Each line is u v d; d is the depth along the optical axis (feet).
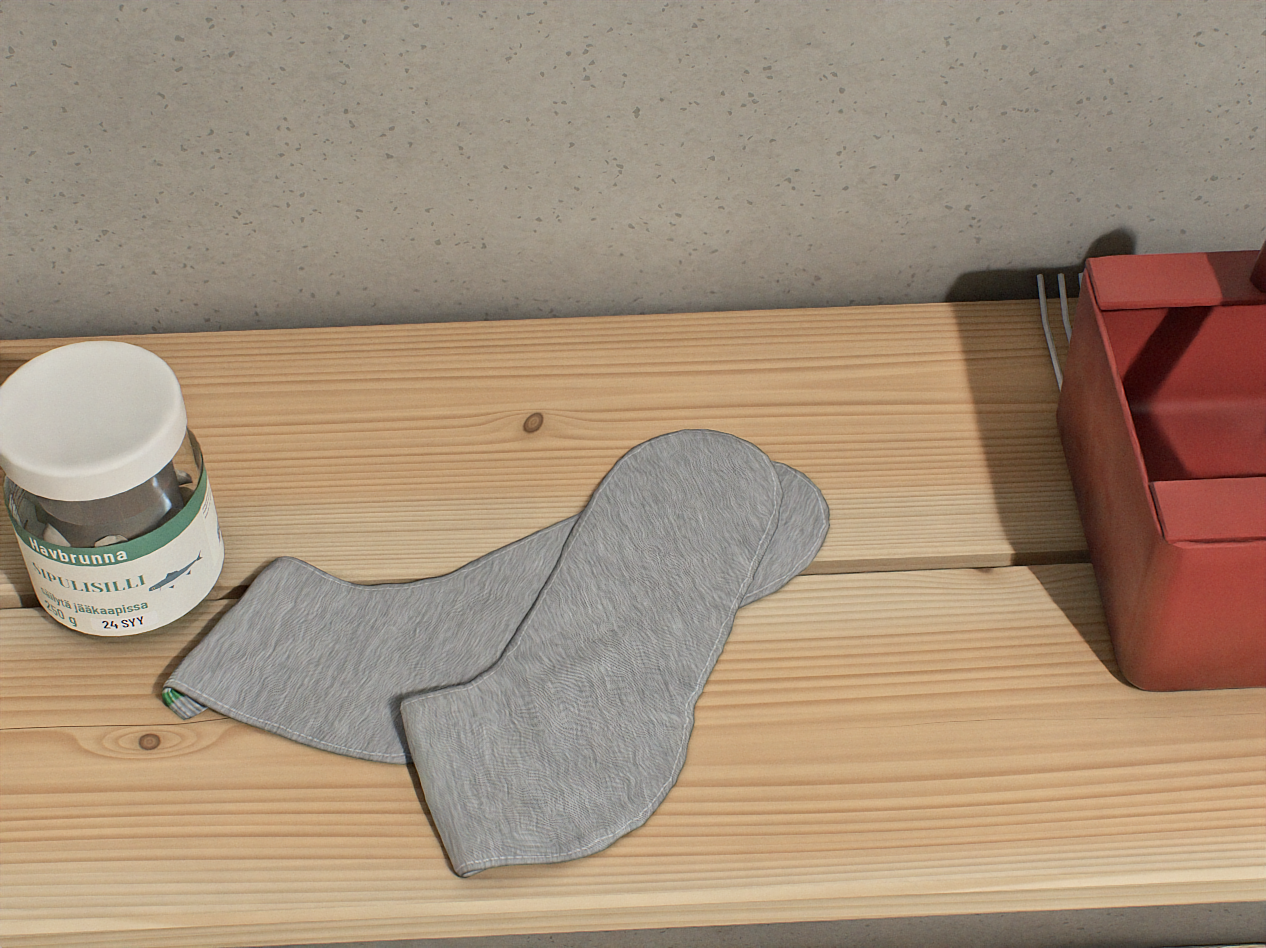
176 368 2.986
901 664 2.617
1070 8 2.720
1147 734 2.541
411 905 2.397
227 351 3.007
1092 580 2.704
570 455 2.861
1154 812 2.466
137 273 2.979
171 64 2.724
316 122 2.801
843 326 3.024
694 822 2.466
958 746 2.533
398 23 2.693
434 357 2.993
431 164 2.860
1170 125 2.865
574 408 2.921
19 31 2.678
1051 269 3.047
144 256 2.957
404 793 2.499
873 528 2.764
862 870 2.419
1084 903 2.439
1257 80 2.817
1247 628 2.477
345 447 2.877
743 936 4.355
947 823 2.460
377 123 2.806
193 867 2.434
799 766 2.517
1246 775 2.499
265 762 2.532
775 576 2.706
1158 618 2.465
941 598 2.687
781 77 2.780
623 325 3.032
